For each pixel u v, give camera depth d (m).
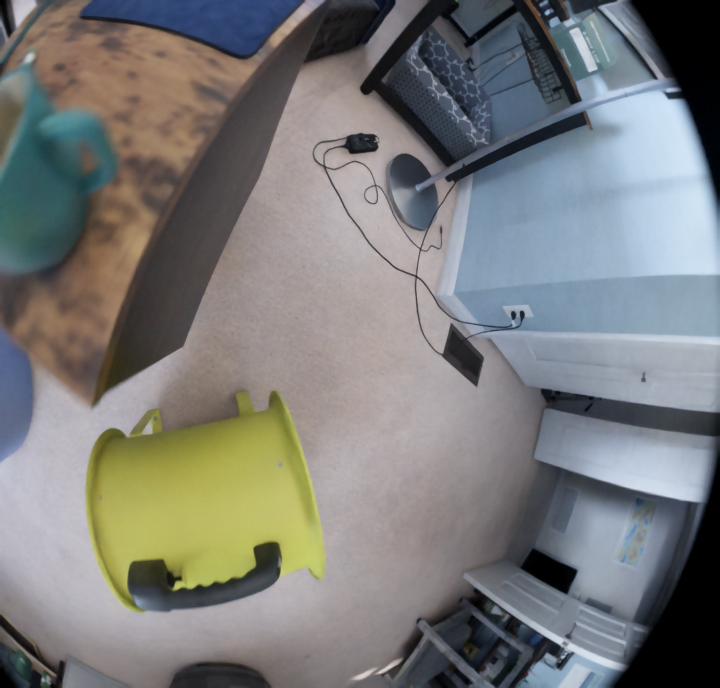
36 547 0.392
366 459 0.890
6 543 0.300
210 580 0.326
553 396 1.627
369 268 0.878
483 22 1.039
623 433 0.816
